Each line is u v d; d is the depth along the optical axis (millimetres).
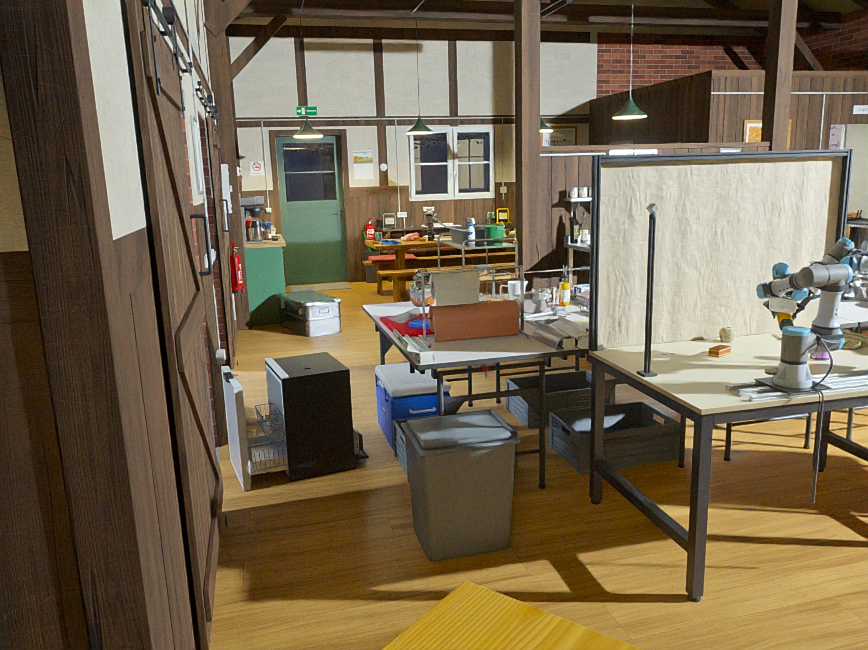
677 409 2538
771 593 2588
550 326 3496
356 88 10162
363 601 2616
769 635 2356
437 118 10527
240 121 9850
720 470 3653
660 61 11288
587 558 2860
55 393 1403
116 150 1674
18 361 1384
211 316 4359
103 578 1501
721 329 3277
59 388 1403
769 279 3361
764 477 3554
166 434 2099
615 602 2563
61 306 1374
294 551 2984
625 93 10030
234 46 9642
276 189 10145
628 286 3192
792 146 8619
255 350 6569
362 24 10009
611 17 9274
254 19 9639
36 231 1337
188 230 2693
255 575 2811
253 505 3420
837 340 2502
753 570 2739
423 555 2921
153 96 2042
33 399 1405
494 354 3227
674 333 3303
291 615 2545
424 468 2756
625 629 2410
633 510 3252
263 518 3285
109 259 1442
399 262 8786
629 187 3099
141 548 1519
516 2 6163
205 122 5562
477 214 11004
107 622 1523
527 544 2982
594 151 6545
